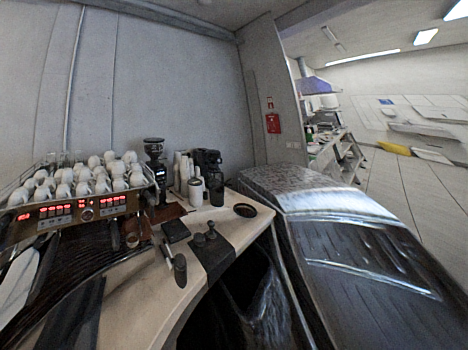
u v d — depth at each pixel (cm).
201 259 50.9
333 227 73.0
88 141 106.6
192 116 157.8
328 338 63.7
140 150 123.8
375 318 66.5
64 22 121.6
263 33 192.2
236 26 227.3
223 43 221.0
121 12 152.9
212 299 60.0
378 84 361.1
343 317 65.1
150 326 37.5
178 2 175.8
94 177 67.5
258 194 99.1
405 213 169.7
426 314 67.8
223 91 191.2
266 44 187.7
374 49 312.7
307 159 127.8
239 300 78.6
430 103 320.3
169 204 94.8
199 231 66.8
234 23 219.1
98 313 39.6
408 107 333.3
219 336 54.8
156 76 151.1
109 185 62.3
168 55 165.3
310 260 69.4
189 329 62.9
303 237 71.2
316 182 90.1
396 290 68.6
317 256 69.4
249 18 204.4
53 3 122.0
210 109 172.3
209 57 196.3
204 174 124.4
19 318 38.2
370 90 369.7
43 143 92.1
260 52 196.3
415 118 328.4
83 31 127.7
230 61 216.7
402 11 183.1
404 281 70.5
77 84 114.2
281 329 56.7
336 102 400.8
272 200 84.7
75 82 113.8
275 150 161.7
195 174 120.1
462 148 306.2
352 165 231.8
